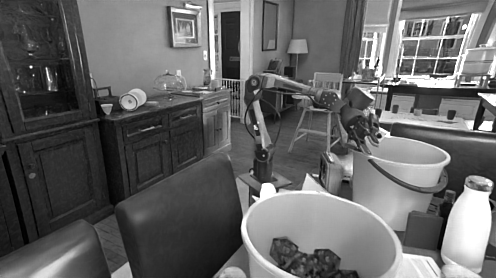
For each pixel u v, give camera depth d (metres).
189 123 2.844
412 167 0.829
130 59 2.697
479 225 0.726
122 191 2.300
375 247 0.572
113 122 2.083
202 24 3.512
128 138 2.232
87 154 2.096
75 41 1.899
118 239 2.061
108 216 2.329
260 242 0.638
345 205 0.632
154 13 2.859
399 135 1.309
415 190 0.840
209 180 0.852
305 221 0.679
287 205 0.667
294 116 5.523
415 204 0.888
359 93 0.917
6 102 1.641
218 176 0.889
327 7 5.611
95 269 0.578
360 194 0.970
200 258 0.791
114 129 2.138
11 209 1.648
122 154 2.215
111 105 2.208
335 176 1.090
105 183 2.270
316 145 3.939
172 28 3.030
